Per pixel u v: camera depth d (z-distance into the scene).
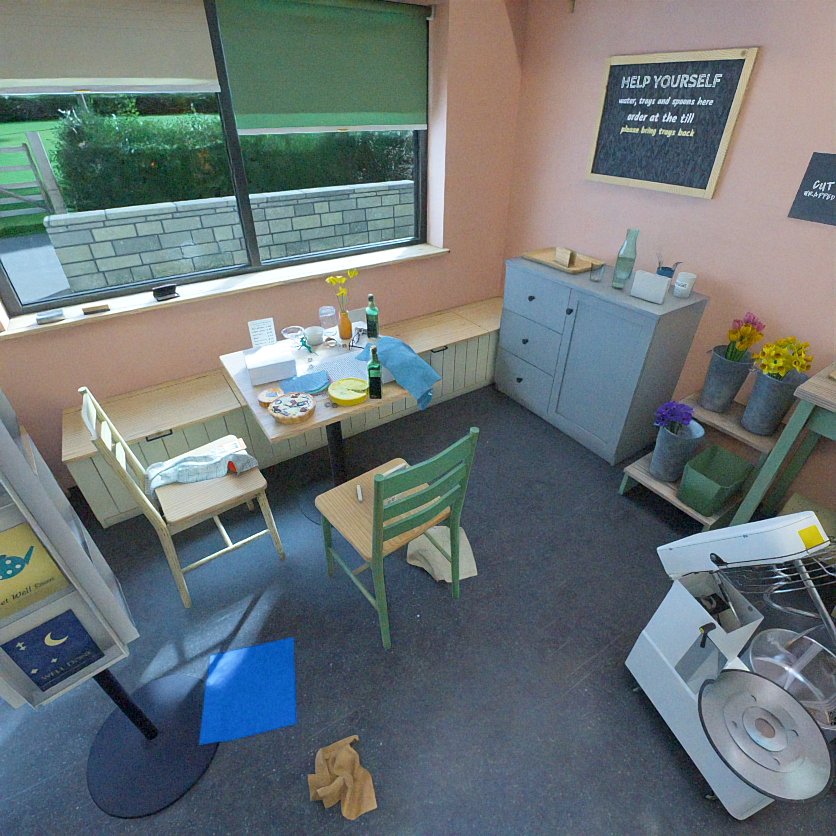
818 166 1.662
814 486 2.020
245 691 1.506
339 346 2.024
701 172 2.000
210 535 2.063
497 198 2.972
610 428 2.389
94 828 1.196
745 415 1.999
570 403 2.575
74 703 1.462
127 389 2.248
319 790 1.213
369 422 2.721
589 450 2.588
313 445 2.563
